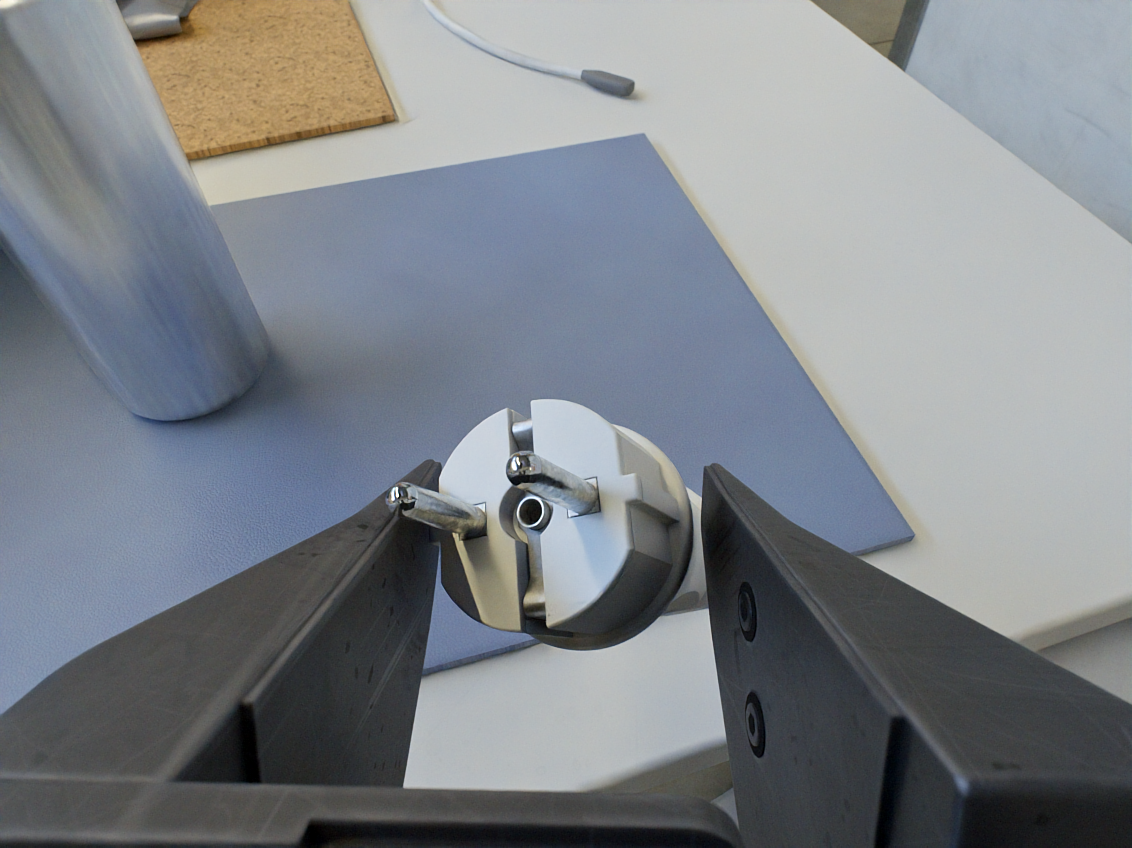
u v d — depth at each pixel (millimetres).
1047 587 220
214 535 232
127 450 254
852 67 432
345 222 336
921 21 1047
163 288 219
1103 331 289
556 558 104
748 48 450
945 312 297
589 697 203
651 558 106
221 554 227
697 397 264
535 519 115
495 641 208
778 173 363
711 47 452
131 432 259
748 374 271
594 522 103
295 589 79
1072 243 324
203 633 70
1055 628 215
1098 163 848
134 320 221
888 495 236
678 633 214
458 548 112
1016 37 910
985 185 353
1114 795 51
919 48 1064
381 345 285
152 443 256
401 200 346
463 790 50
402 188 352
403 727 106
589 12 488
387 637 97
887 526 229
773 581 88
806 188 355
